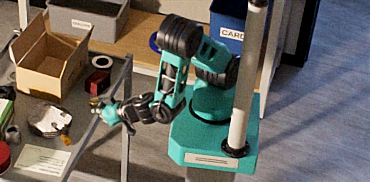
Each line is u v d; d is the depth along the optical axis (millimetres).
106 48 4051
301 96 4119
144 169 3653
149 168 3659
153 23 4241
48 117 2582
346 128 3956
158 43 2141
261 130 3904
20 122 2610
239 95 2327
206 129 2545
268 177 3667
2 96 2700
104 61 2847
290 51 4268
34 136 2565
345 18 4682
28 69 2647
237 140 2436
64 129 2519
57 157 2500
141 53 4039
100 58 2837
